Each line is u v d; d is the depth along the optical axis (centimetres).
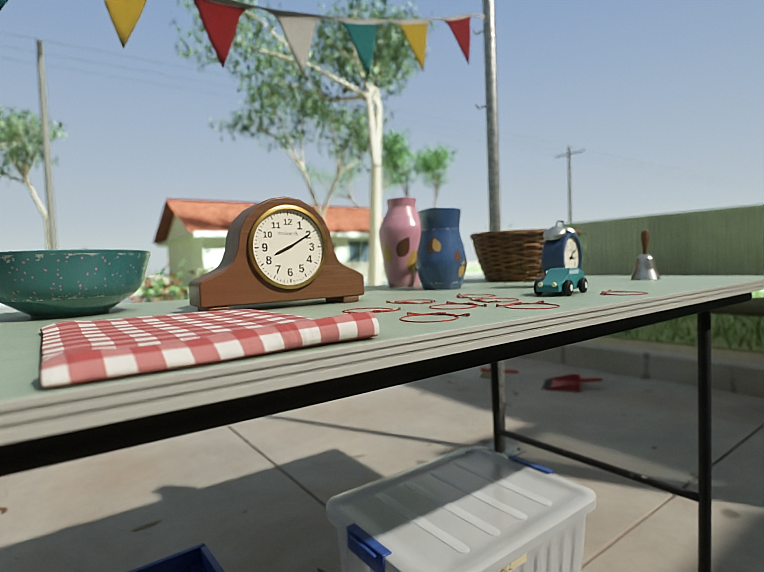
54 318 66.5
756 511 138.5
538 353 360.8
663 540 126.9
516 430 214.6
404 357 37.7
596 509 144.5
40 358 34.2
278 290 67.5
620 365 308.8
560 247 88.7
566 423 220.7
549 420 225.8
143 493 166.6
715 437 195.7
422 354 38.8
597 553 123.8
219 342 30.4
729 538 126.1
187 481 175.2
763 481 156.3
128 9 111.2
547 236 90.0
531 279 117.8
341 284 73.3
